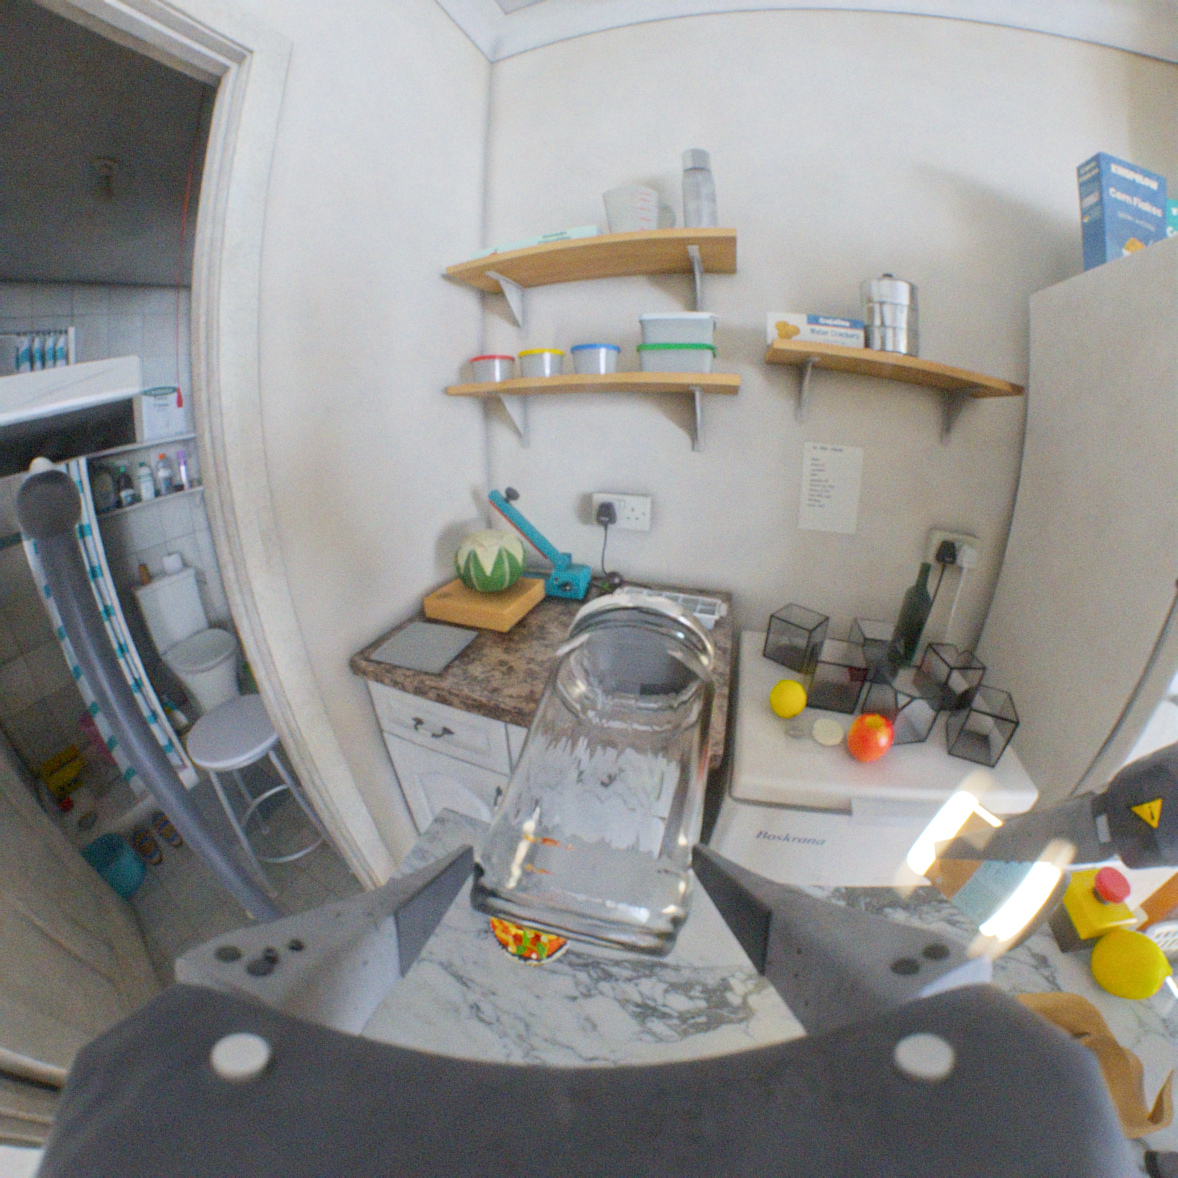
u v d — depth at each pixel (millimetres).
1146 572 264
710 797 889
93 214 521
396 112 492
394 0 311
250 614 554
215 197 308
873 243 610
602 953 279
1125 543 308
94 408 76
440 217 742
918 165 466
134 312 1134
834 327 631
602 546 1128
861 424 789
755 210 681
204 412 431
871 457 806
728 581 1039
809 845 552
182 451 1591
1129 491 293
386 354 727
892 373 654
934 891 264
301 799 984
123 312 1077
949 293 580
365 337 664
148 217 702
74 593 84
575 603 989
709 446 941
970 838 133
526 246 749
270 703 615
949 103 343
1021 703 555
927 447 741
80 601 87
